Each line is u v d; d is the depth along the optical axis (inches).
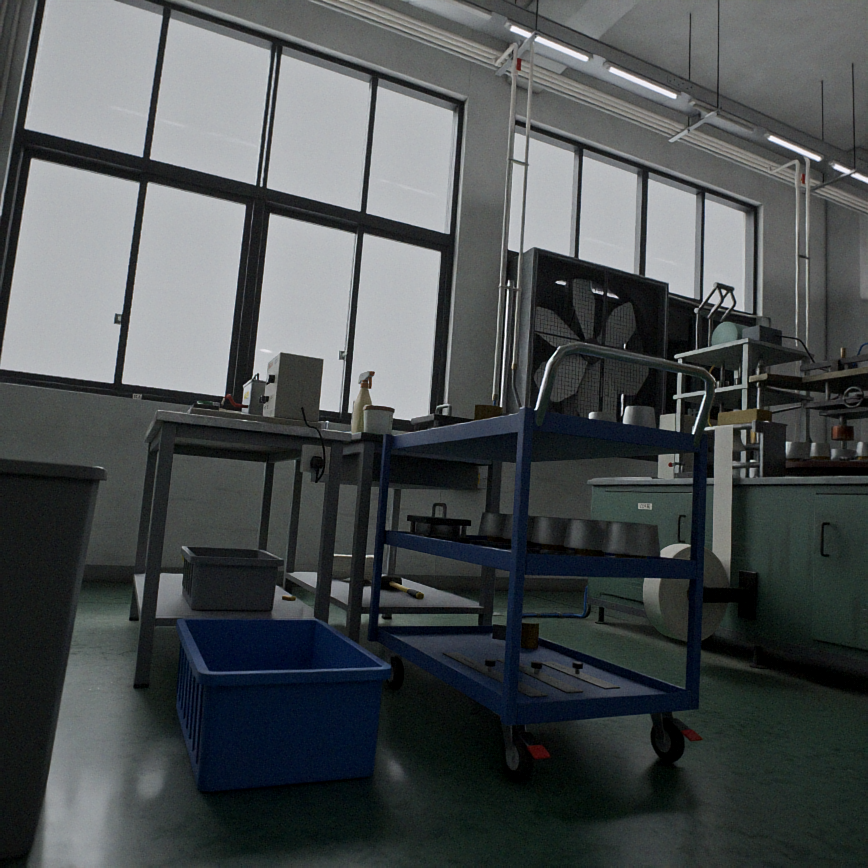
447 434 74.42
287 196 182.62
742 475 135.41
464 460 100.24
